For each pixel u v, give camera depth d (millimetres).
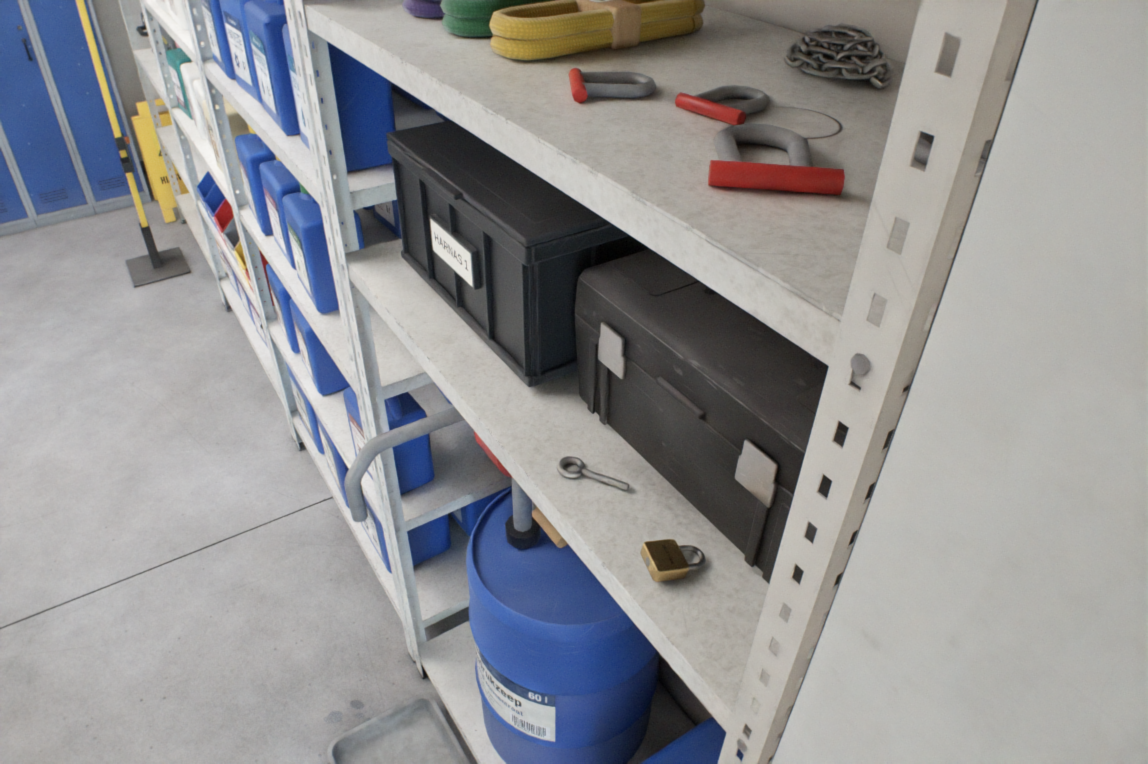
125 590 2142
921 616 298
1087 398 215
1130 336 199
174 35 2145
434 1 908
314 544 2300
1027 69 200
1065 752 257
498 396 958
